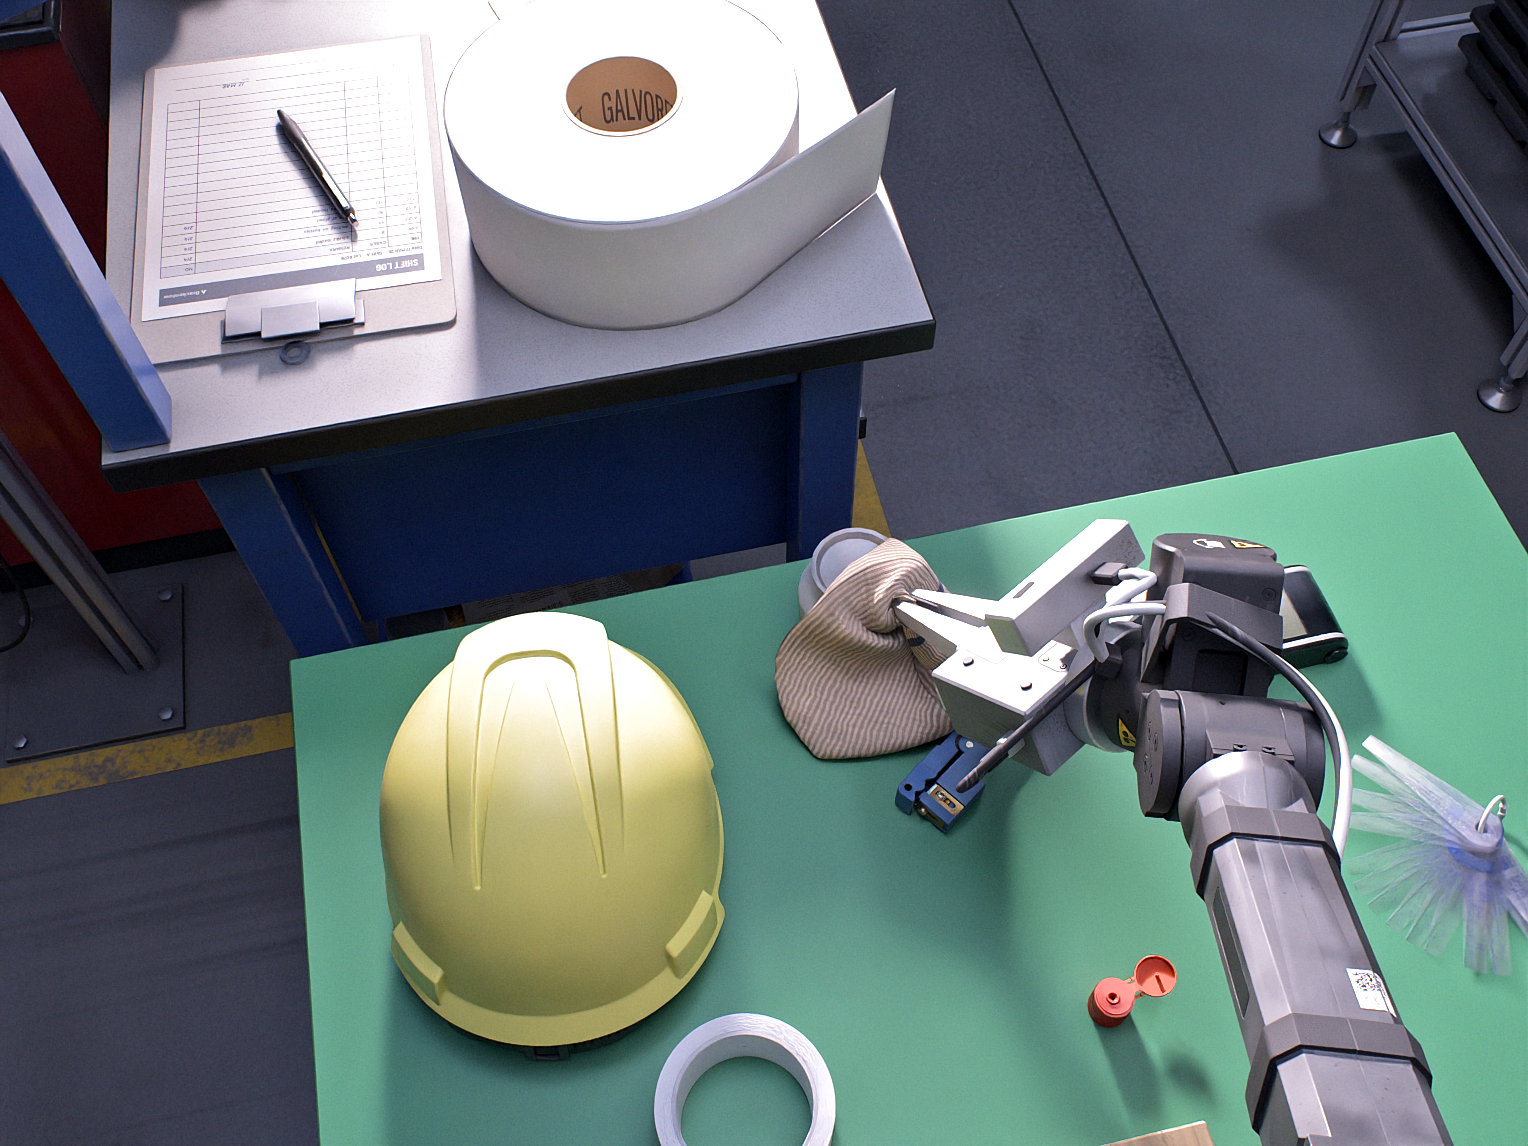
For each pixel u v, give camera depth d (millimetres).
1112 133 2439
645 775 812
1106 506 1083
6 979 1710
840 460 1221
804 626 943
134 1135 1617
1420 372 2165
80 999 1697
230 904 1755
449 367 1024
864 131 1028
